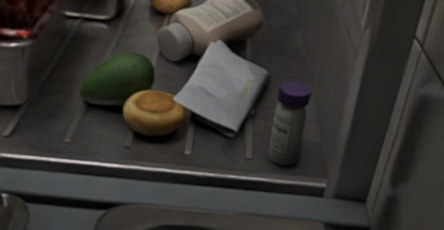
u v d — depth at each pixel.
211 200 0.455
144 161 0.638
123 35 0.911
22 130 0.669
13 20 0.874
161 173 0.609
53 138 0.660
